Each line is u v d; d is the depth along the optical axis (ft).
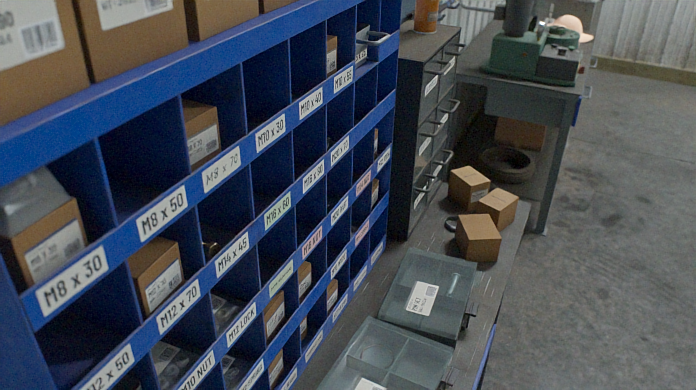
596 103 15.789
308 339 3.737
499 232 4.913
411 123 4.208
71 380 1.852
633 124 14.586
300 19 2.432
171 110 1.868
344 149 3.281
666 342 7.922
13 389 1.754
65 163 1.656
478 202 4.863
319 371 3.558
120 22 1.596
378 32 3.273
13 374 1.683
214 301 2.739
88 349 1.973
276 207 2.652
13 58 1.311
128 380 2.125
